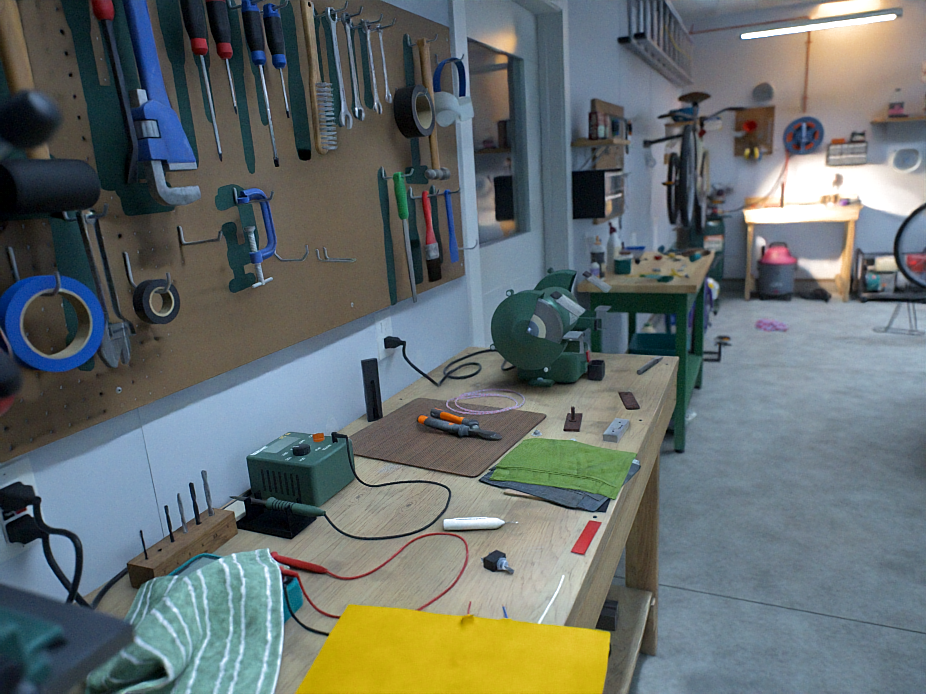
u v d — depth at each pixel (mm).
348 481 1150
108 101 879
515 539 950
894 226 6352
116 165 894
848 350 4768
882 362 4454
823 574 2274
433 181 1752
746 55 6473
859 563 2321
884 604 2105
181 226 999
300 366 1315
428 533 982
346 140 1381
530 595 823
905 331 5154
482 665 708
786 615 2085
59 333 832
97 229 827
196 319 1034
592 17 3316
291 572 810
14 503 781
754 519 2645
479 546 939
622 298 3207
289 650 754
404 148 1604
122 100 835
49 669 375
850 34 6100
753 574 2299
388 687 686
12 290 736
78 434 888
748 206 6742
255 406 1202
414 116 1500
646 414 1386
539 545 931
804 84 6345
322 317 1333
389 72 1524
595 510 1009
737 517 2668
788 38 6300
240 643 744
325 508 1078
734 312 6152
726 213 6916
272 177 1178
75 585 760
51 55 807
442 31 1760
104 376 892
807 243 6687
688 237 6798
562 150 2942
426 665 714
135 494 975
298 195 1247
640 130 4720
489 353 1932
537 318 1501
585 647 725
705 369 4555
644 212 5042
